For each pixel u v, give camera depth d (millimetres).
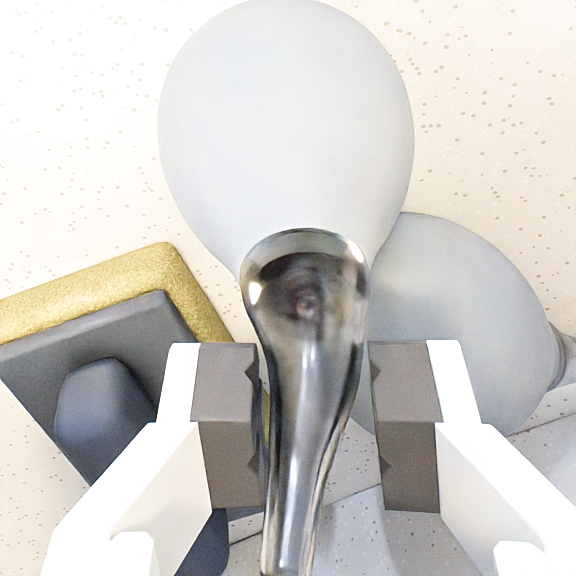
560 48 223
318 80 165
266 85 164
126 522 115
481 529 118
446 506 126
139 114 234
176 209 252
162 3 215
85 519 114
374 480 319
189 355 138
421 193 249
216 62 174
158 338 249
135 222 255
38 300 257
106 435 233
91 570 108
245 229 153
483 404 204
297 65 167
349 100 164
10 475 316
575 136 238
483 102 232
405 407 125
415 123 235
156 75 227
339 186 155
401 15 217
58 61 224
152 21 218
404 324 204
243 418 126
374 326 205
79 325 248
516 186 247
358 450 310
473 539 121
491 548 117
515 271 225
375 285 209
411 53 223
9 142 238
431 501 128
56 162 242
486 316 206
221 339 264
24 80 227
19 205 251
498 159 242
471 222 254
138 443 124
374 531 308
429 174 245
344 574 304
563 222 254
